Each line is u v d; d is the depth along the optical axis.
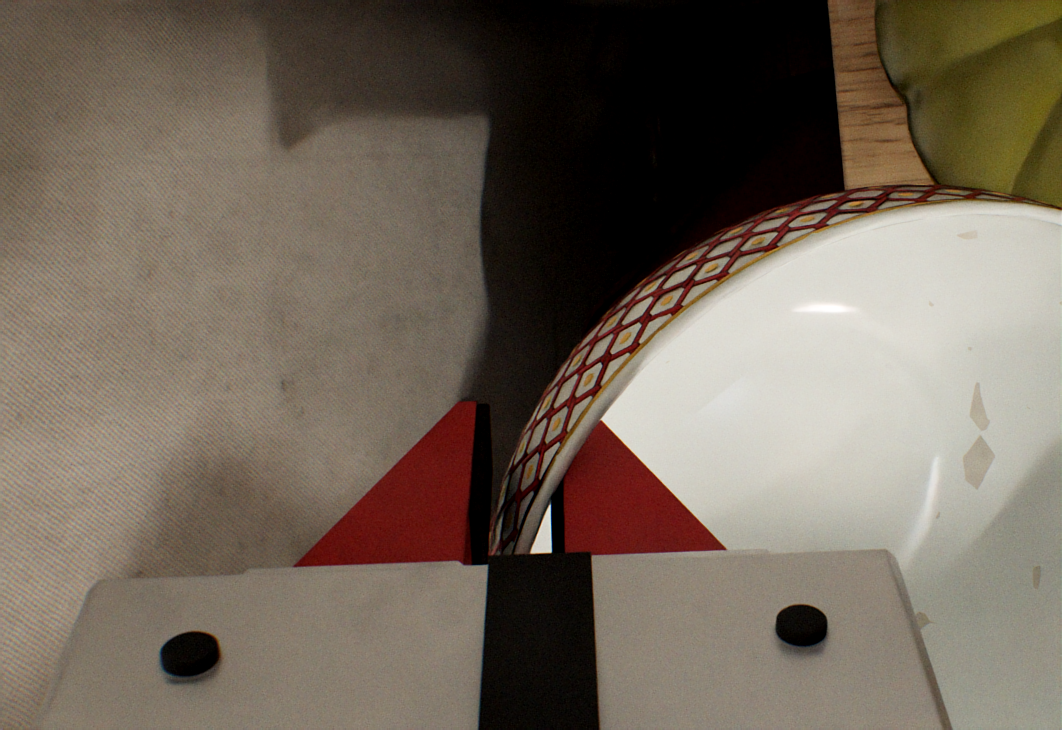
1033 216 0.250
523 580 0.184
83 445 0.869
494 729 0.159
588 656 0.171
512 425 1.265
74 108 0.874
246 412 0.988
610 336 0.245
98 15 0.893
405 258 1.145
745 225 0.255
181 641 0.170
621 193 1.450
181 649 0.169
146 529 0.908
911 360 0.321
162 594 0.179
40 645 0.837
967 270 0.306
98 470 0.878
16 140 0.838
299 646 0.173
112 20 0.902
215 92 0.975
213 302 0.966
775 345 0.308
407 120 1.155
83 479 0.868
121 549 0.891
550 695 0.164
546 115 1.335
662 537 0.220
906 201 0.245
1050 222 0.252
